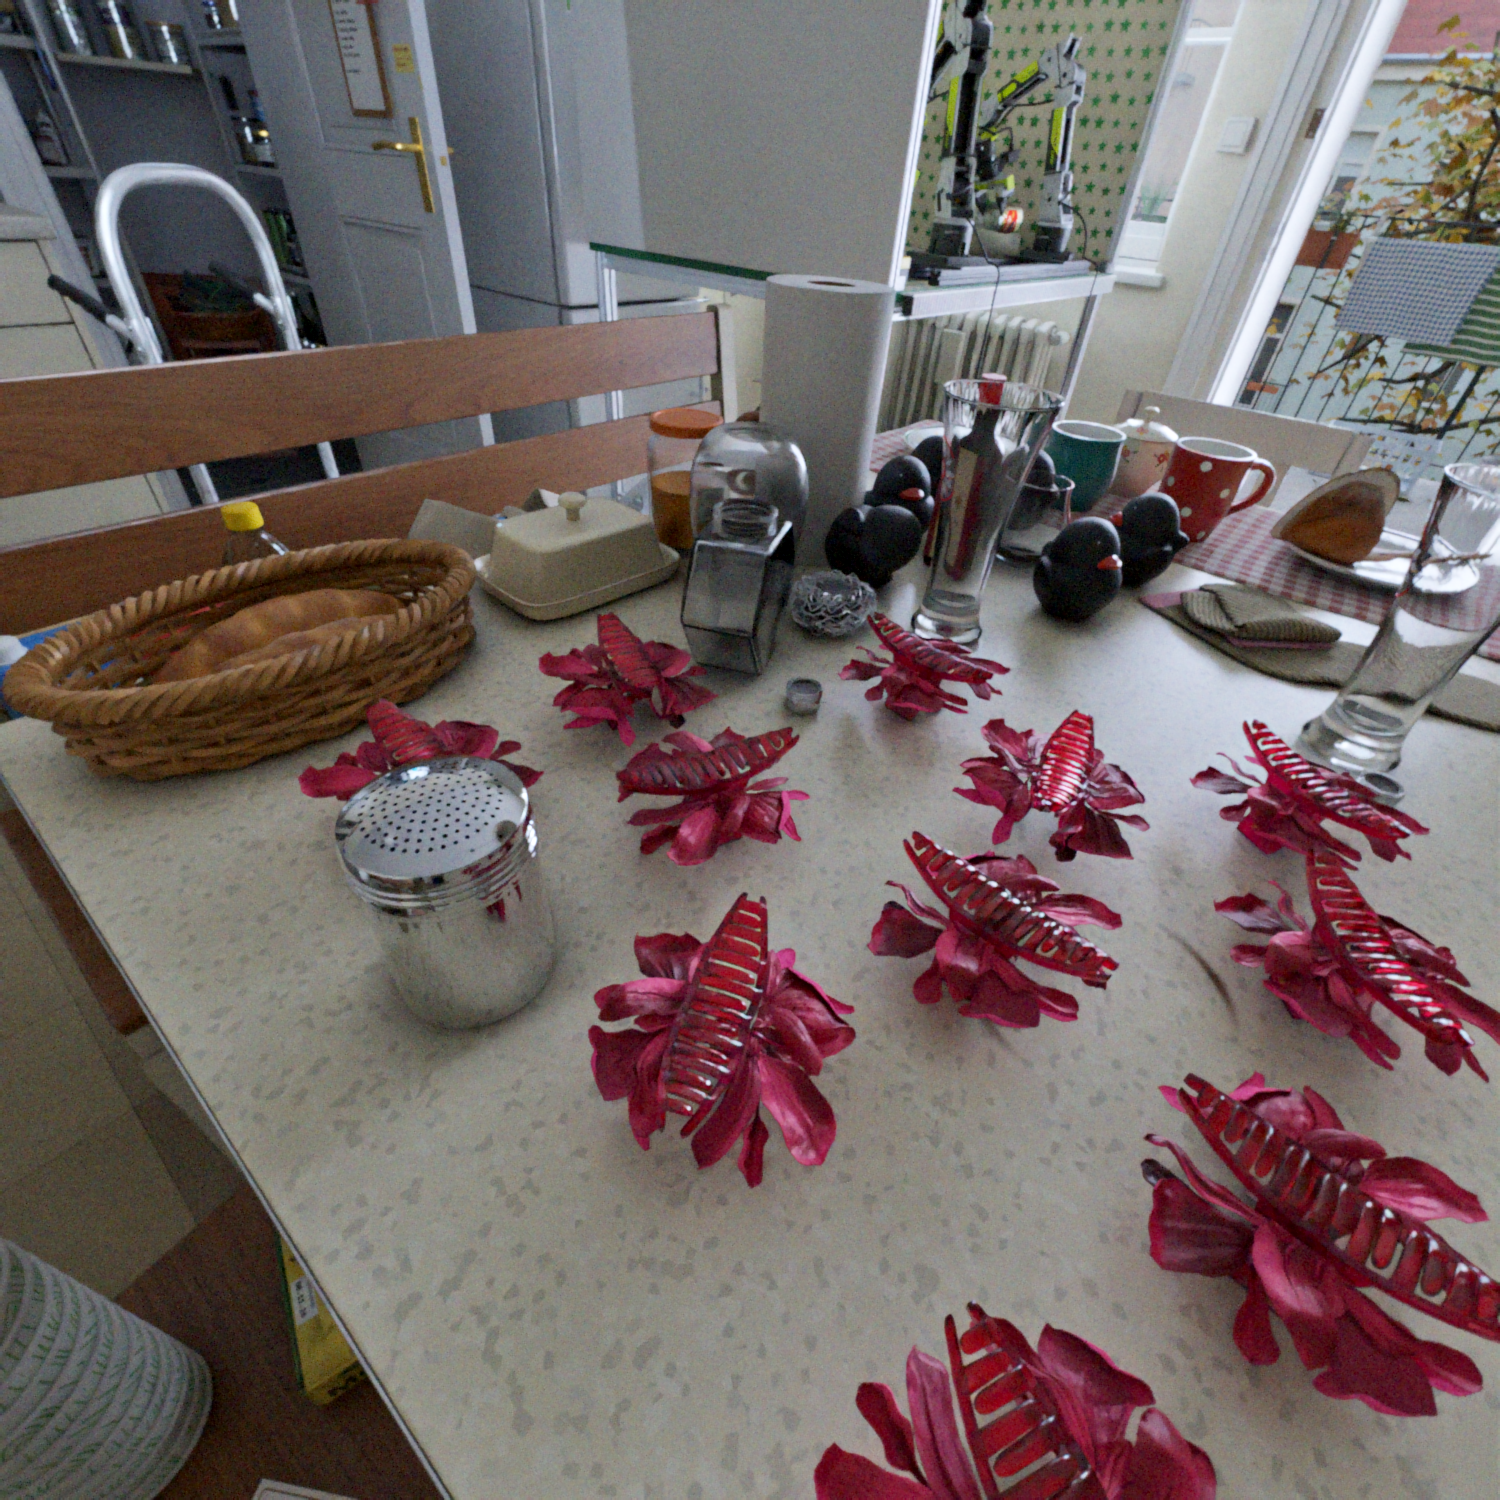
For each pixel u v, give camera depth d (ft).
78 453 2.539
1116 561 2.022
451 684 1.697
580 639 1.894
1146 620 2.203
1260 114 7.203
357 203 6.789
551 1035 1.036
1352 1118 1.020
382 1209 0.854
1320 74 6.815
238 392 2.822
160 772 1.353
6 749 1.424
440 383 3.386
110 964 2.159
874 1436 0.728
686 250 5.783
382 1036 1.019
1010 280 6.194
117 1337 1.204
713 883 1.277
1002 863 1.207
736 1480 0.697
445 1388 0.734
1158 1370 0.784
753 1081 0.879
